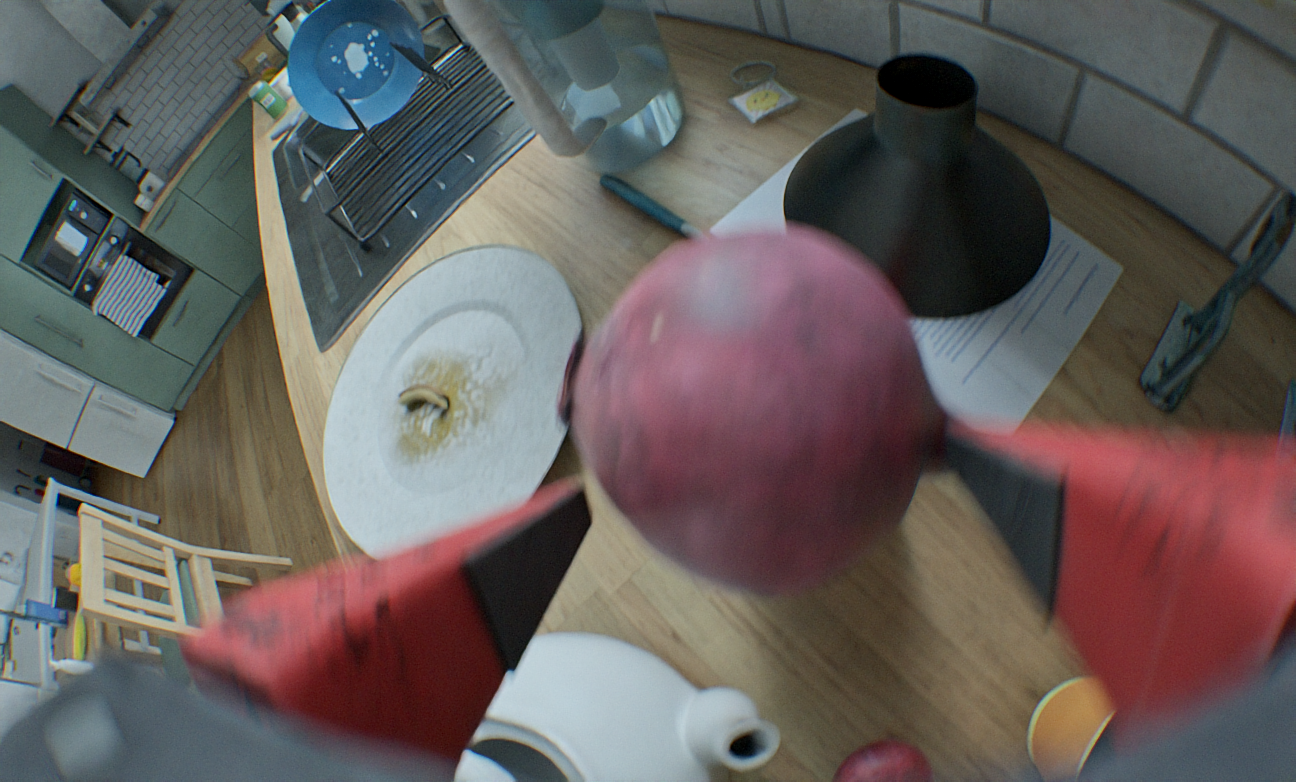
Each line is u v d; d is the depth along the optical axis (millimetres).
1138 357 215
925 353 265
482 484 317
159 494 2283
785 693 220
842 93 369
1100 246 247
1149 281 226
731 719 141
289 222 649
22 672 1048
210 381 2458
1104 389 218
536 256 369
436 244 462
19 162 1053
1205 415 186
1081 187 265
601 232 387
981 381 247
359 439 375
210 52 1877
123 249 1749
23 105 1068
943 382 255
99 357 1880
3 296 1238
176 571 1084
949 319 267
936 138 224
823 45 387
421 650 51
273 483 1809
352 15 500
